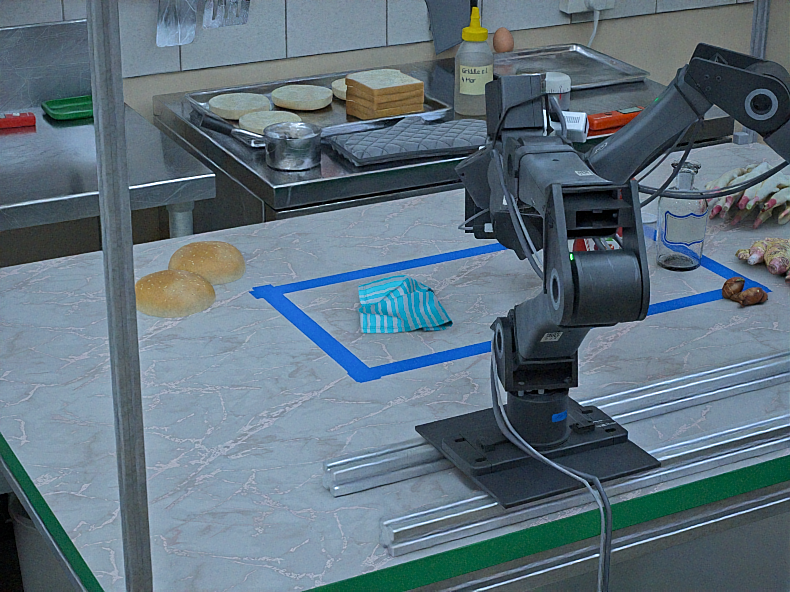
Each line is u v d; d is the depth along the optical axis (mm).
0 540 3253
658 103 1913
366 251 2353
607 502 1621
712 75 1871
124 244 1332
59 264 2301
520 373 1718
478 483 1667
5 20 2890
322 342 2062
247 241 2387
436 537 1615
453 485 1731
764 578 2716
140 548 1447
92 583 1579
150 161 2675
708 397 1910
